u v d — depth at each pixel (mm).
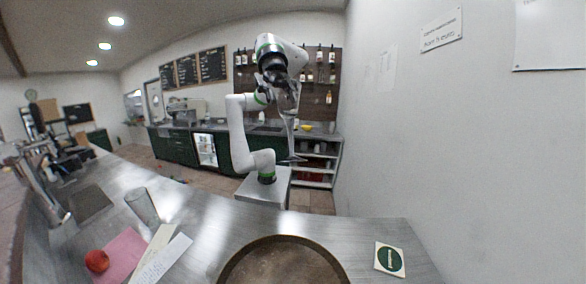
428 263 207
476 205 149
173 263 225
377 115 761
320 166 1791
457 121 229
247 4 1328
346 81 1509
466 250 137
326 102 1787
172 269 210
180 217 375
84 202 245
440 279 154
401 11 378
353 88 1250
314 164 1885
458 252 155
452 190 229
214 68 1977
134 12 822
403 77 477
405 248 273
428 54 304
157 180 551
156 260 214
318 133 1658
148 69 2254
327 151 1801
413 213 368
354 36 1101
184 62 1986
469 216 160
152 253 227
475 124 173
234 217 420
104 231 212
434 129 321
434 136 320
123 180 483
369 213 715
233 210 451
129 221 289
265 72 318
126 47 1506
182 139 1999
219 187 1834
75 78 1268
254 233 367
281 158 1751
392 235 328
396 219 388
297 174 2106
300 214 454
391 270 221
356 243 325
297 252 310
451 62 220
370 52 799
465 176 195
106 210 280
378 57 693
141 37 1423
